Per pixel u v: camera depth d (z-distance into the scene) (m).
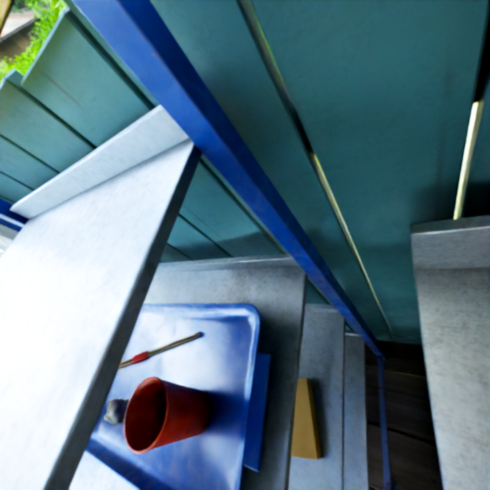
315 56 0.185
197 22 0.182
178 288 0.522
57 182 0.314
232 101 0.230
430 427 0.825
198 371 0.389
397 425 0.868
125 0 0.124
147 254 0.150
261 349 0.352
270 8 0.167
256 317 0.367
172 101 0.162
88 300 0.162
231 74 0.209
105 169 0.267
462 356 0.251
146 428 0.313
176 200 0.173
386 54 0.175
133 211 0.193
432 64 0.175
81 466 0.435
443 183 0.261
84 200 0.297
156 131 0.204
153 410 0.333
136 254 0.156
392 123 0.216
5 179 0.468
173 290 0.529
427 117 0.206
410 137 0.224
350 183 0.289
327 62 0.186
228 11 0.173
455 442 0.228
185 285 0.514
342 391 0.489
